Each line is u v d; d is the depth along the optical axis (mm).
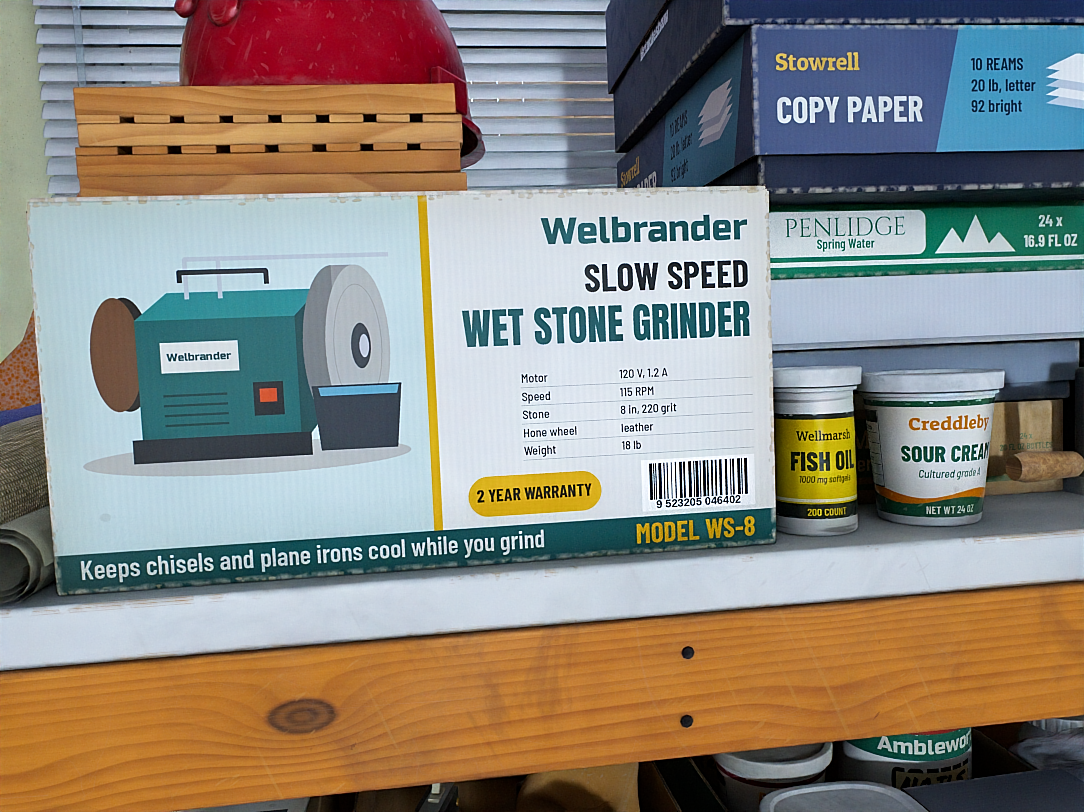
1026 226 697
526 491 553
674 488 566
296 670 516
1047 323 690
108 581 522
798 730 562
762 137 602
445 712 530
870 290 671
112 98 554
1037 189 642
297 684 517
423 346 539
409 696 526
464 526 549
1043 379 723
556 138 1114
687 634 547
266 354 527
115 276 512
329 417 534
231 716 513
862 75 607
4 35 1037
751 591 556
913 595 573
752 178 621
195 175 551
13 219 1051
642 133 896
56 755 501
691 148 741
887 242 680
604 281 551
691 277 559
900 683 569
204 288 520
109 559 522
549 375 550
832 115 606
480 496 549
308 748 520
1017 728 1028
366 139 571
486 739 534
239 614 513
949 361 710
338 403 534
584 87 1113
